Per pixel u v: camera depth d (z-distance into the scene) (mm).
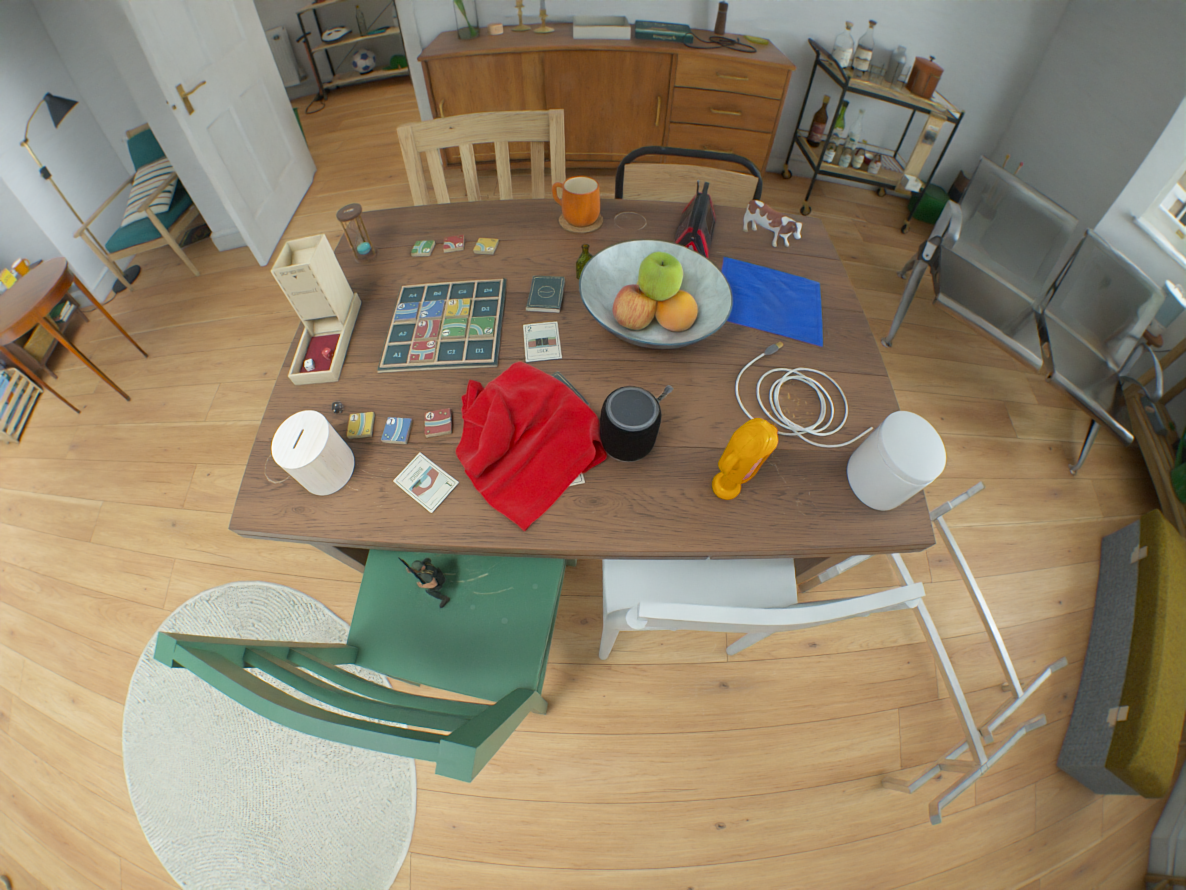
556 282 904
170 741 1111
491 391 760
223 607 1332
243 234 1903
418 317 871
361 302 912
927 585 1336
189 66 1232
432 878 997
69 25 1074
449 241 975
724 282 804
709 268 829
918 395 1679
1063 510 1424
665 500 708
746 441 561
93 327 2043
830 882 946
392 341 851
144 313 2039
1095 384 1236
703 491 714
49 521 1466
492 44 1563
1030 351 1280
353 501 714
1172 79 601
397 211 1059
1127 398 1436
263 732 1161
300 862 985
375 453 752
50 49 1113
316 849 1007
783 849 1011
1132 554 1117
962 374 1734
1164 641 809
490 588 935
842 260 2042
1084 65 1040
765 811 1069
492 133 1002
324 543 717
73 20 1062
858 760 1110
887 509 681
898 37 1518
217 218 2033
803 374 812
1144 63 702
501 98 1778
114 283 2194
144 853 912
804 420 768
